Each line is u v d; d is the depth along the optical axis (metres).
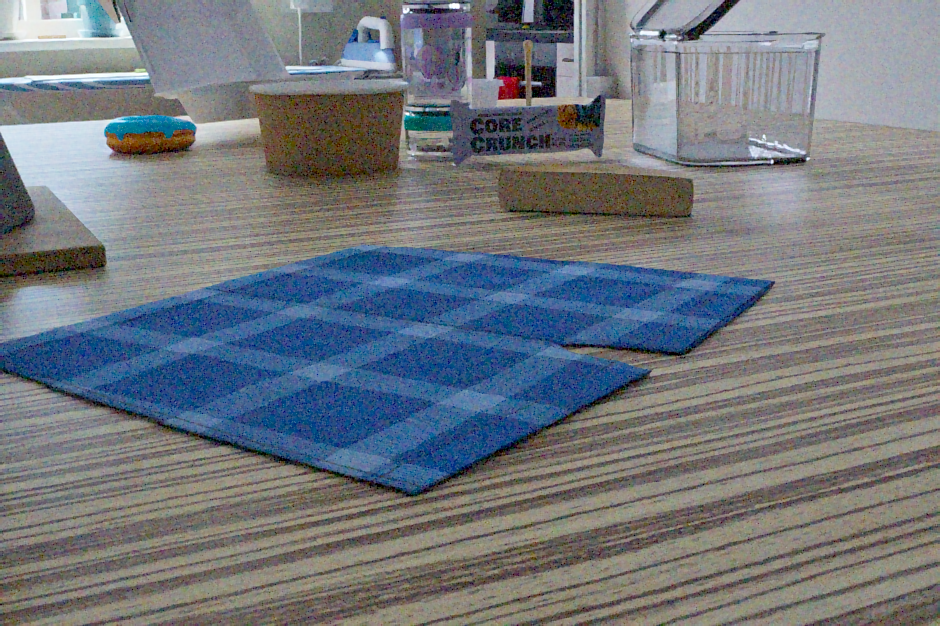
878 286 0.597
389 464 0.363
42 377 0.457
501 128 1.098
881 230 0.749
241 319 0.540
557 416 0.404
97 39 3.016
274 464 0.370
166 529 0.324
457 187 0.961
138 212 0.862
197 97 1.357
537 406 0.415
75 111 3.086
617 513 0.330
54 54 3.031
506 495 0.344
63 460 0.376
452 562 0.302
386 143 1.059
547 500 0.340
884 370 0.457
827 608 0.275
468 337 0.505
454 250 0.704
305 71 2.938
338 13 3.346
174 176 1.057
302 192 0.947
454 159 1.097
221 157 1.197
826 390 0.434
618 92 1.953
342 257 0.677
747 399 0.426
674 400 0.426
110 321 0.540
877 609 0.274
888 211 0.820
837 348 0.488
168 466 0.370
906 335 0.506
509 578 0.293
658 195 0.808
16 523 0.329
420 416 0.406
